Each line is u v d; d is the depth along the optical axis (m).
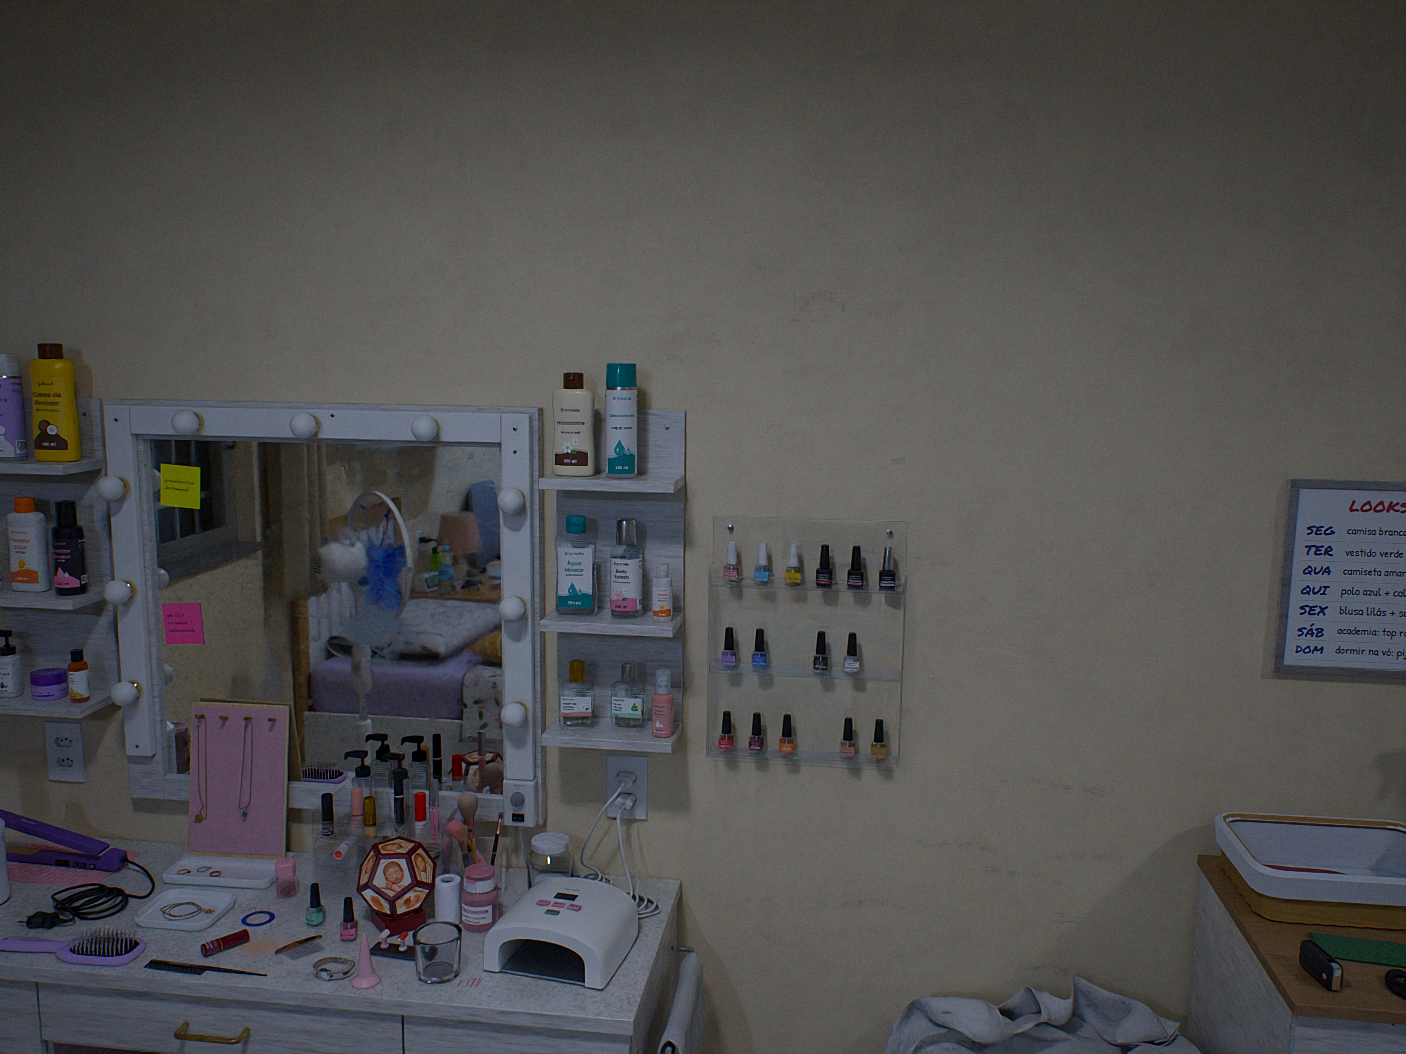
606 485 1.945
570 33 1.964
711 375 2.020
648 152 1.977
